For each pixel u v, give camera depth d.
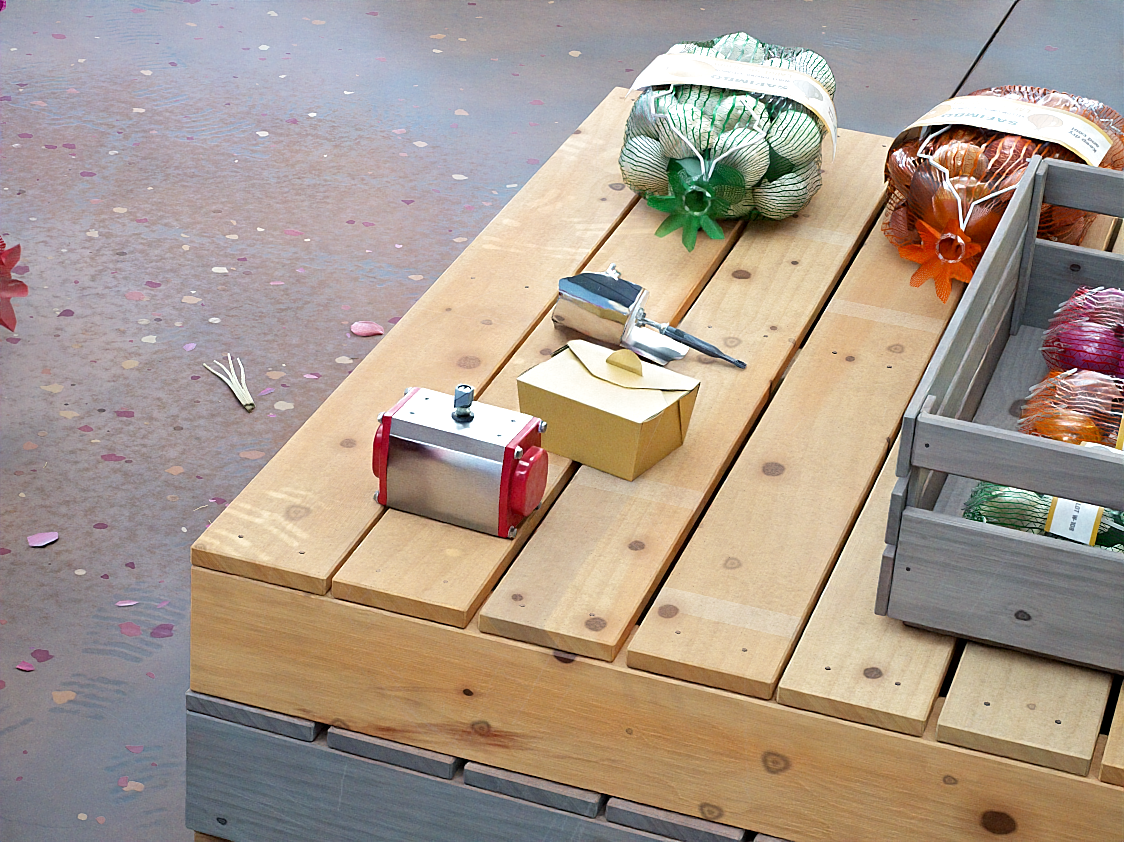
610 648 2.127
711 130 2.808
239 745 2.283
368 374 2.509
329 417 2.428
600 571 2.222
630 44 4.639
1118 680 2.400
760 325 2.665
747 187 2.823
